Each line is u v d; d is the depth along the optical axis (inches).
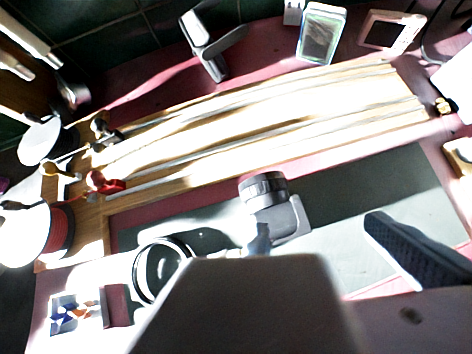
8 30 3.85
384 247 3.73
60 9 9.44
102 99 12.90
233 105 10.26
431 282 2.35
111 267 8.99
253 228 4.64
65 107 11.07
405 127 9.62
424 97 10.40
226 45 9.18
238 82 11.87
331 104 9.99
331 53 10.69
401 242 3.11
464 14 12.50
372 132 9.28
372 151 9.61
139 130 10.70
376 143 9.73
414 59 11.46
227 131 10.03
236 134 9.92
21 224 7.71
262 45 12.86
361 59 10.94
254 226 4.73
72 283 8.86
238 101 10.61
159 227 9.33
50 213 7.78
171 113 10.53
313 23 9.38
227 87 11.82
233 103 10.59
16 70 4.58
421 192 8.58
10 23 3.82
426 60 11.09
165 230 9.26
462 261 2.11
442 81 9.89
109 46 12.36
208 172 9.42
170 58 13.40
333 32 9.39
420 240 2.83
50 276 9.08
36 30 9.95
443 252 2.35
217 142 9.90
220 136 9.97
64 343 7.91
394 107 9.64
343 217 8.66
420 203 8.42
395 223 3.61
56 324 8.01
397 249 3.28
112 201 9.46
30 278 11.73
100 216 9.27
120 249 9.15
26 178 14.73
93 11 9.99
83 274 8.97
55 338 7.56
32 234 7.48
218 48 9.16
